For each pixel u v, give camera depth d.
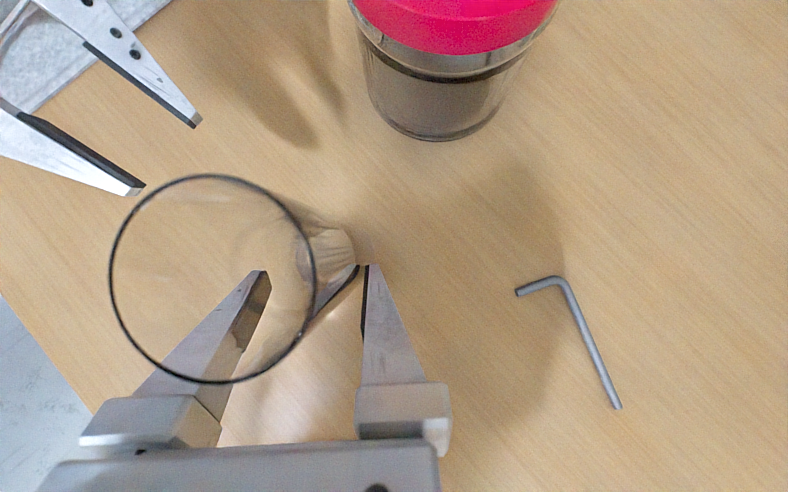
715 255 0.215
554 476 0.201
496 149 0.228
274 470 0.063
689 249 0.216
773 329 0.209
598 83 0.232
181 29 0.244
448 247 0.220
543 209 0.222
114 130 0.235
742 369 0.206
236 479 0.062
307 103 0.235
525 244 0.219
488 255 0.218
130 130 0.235
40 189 0.231
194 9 0.246
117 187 0.102
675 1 0.239
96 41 0.093
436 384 0.082
